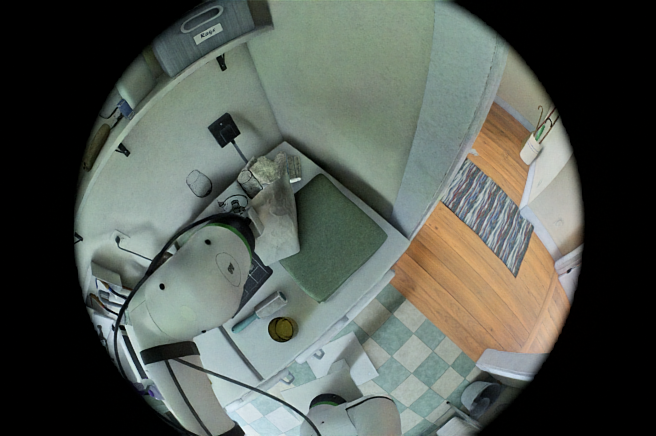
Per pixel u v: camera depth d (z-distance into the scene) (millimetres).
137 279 822
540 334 1026
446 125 306
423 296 1440
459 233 1589
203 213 841
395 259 682
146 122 477
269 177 827
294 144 1019
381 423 311
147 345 164
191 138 689
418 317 1390
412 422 1022
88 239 431
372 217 746
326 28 315
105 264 576
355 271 637
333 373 680
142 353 156
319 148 838
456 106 259
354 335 1390
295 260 629
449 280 1459
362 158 652
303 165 868
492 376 1031
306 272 612
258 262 726
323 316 637
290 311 653
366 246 620
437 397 1089
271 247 619
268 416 1161
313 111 649
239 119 807
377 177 666
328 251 629
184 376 172
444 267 1504
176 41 226
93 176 238
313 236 651
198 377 191
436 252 1558
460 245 1550
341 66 397
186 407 142
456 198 1706
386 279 825
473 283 1414
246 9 275
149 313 175
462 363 1172
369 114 470
